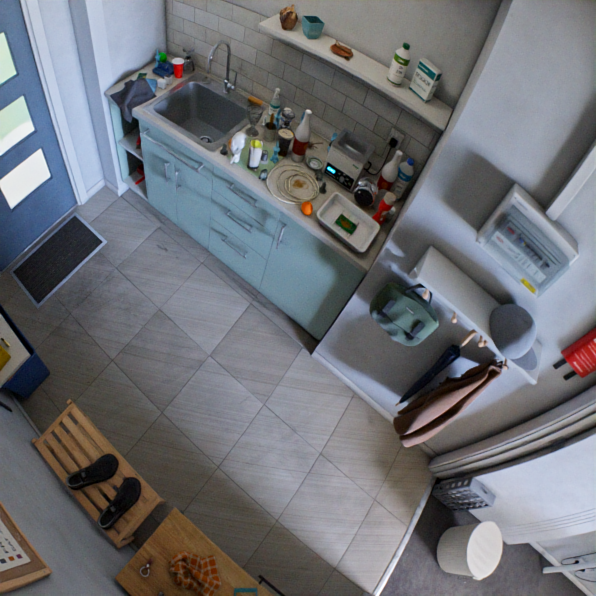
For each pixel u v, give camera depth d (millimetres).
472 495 1517
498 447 1339
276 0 1643
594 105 502
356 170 1673
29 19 1679
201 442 2051
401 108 1541
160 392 2194
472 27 1058
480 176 912
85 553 1086
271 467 1977
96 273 2597
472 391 1273
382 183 1689
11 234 2487
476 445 1529
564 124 609
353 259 1591
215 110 2287
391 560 1665
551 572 1371
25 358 1537
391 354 1732
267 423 2105
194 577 1041
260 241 2067
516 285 990
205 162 1978
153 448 2029
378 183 1720
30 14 1650
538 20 521
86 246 2704
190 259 2663
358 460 1978
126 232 2776
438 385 1581
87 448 1661
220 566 1089
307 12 1575
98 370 2253
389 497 1854
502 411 1315
